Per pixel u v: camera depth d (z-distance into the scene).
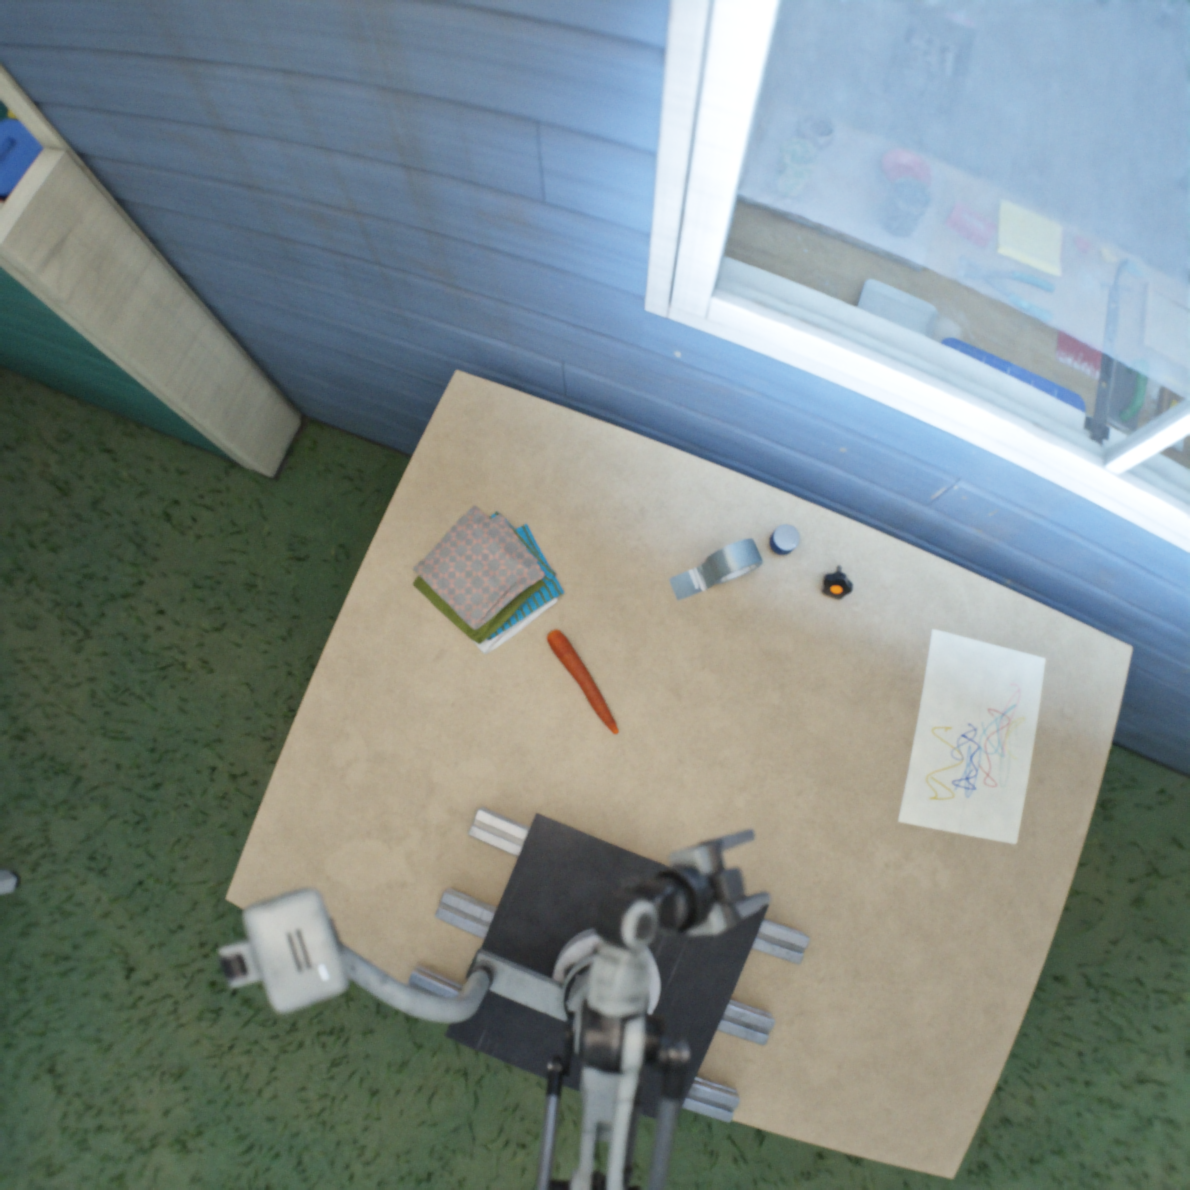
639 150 0.618
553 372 1.139
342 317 1.228
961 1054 0.944
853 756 1.036
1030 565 1.062
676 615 1.079
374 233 0.918
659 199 0.668
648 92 0.541
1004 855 1.002
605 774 1.037
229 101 0.717
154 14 0.594
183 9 0.580
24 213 0.886
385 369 1.399
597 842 0.973
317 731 1.051
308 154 0.783
